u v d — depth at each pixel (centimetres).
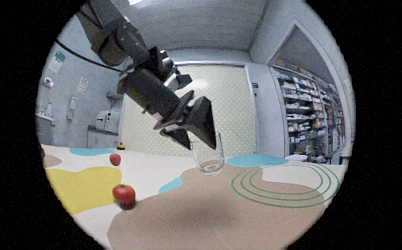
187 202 18.9
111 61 10.9
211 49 191.8
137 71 13.5
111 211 8.6
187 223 11.2
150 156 74.8
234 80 100.2
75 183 8.9
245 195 19.7
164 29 141.1
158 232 7.8
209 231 9.0
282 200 11.8
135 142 92.1
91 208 5.9
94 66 110.1
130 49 10.1
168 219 11.9
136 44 10.8
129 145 91.7
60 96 48.4
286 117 115.0
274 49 99.8
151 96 14.8
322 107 110.9
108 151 62.1
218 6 92.2
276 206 10.8
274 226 5.7
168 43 179.6
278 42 85.0
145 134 93.3
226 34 152.7
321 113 110.6
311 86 131.5
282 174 25.7
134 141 92.4
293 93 126.7
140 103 15.2
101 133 107.8
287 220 5.3
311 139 127.7
